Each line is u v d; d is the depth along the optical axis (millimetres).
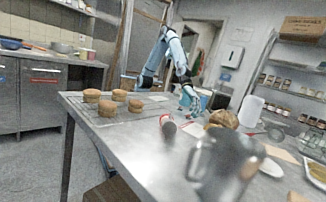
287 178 492
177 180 360
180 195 322
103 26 1978
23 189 1099
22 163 1295
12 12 1573
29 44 1585
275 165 524
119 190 881
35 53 1393
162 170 379
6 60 1230
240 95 2507
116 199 825
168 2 1448
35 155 1407
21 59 1293
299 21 1730
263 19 2256
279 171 492
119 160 377
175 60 877
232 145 379
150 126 592
